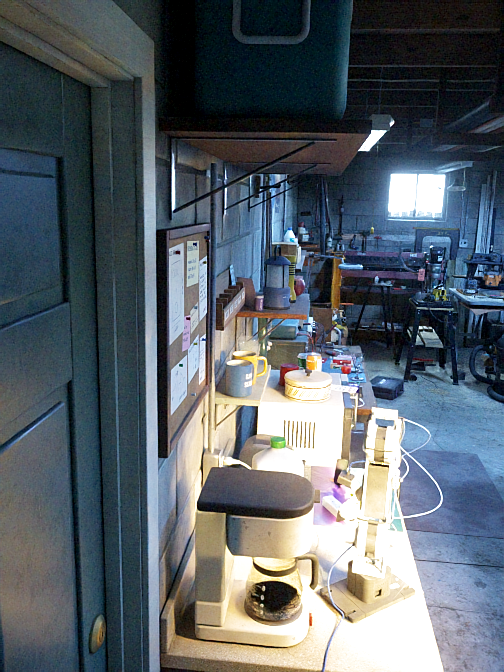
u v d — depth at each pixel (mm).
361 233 8156
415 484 4049
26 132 723
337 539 1725
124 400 1019
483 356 7083
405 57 2893
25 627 785
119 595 1087
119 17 800
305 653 1285
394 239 8110
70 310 879
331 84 1055
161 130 1070
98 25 728
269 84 1062
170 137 1157
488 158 4577
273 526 1235
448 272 8064
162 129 1070
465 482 4097
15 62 689
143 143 935
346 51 1053
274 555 1250
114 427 1019
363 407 3282
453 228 8002
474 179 7854
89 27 701
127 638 1118
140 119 926
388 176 8030
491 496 3907
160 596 1271
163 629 1263
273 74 1058
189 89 1317
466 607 2819
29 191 740
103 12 742
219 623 1297
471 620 2731
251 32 1047
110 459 1032
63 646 916
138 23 945
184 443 1447
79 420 931
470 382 6462
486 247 7913
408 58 2893
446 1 2280
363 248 8194
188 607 1421
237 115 1086
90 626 1023
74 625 974
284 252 3289
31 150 739
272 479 1352
